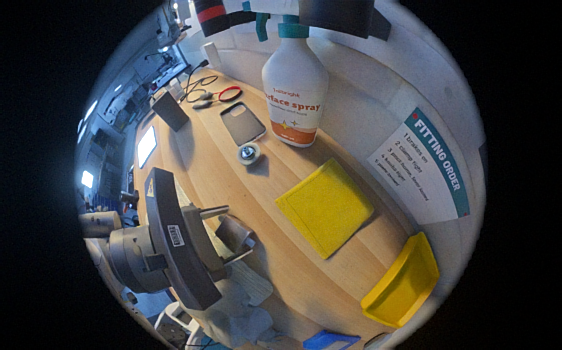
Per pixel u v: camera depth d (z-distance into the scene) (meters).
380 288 0.121
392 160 0.158
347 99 0.162
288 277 0.175
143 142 0.328
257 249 0.197
